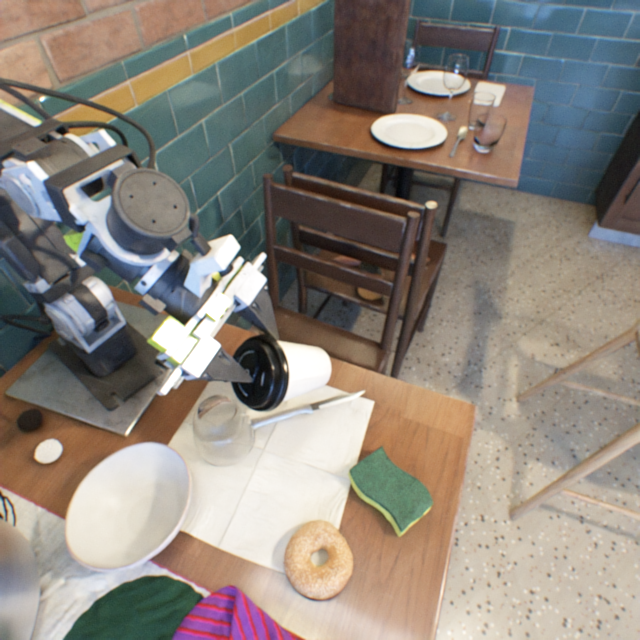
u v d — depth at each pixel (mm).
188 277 408
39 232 558
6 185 374
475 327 1809
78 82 710
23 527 561
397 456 632
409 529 563
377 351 1134
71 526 514
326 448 639
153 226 337
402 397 701
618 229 2104
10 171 357
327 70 1655
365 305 1261
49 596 509
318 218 976
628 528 1266
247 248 1452
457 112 1497
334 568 507
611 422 1505
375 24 1303
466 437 653
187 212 357
